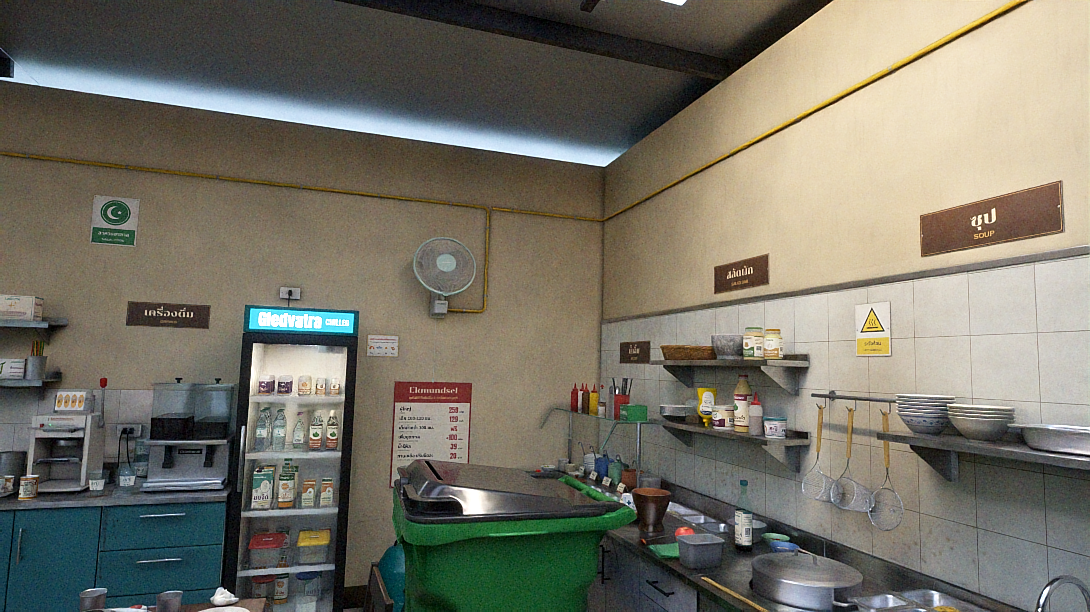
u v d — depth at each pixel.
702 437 3.355
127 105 3.813
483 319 4.444
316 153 4.157
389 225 4.278
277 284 4.014
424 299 4.317
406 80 3.692
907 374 2.175
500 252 4.525
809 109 2.695
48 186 3.646
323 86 3.803
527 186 4.635
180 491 3.319
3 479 3.082
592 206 4.799
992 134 1.943
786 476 2.722
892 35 2.326
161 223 3.824
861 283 2.384
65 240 3.653
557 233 4.685
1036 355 1.778
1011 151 1.885
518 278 4.555
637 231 4.254
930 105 2.157
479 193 4.508
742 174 3.160
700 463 3.360
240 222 3.970
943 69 2.117
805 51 2.770
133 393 3.701
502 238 4.539
